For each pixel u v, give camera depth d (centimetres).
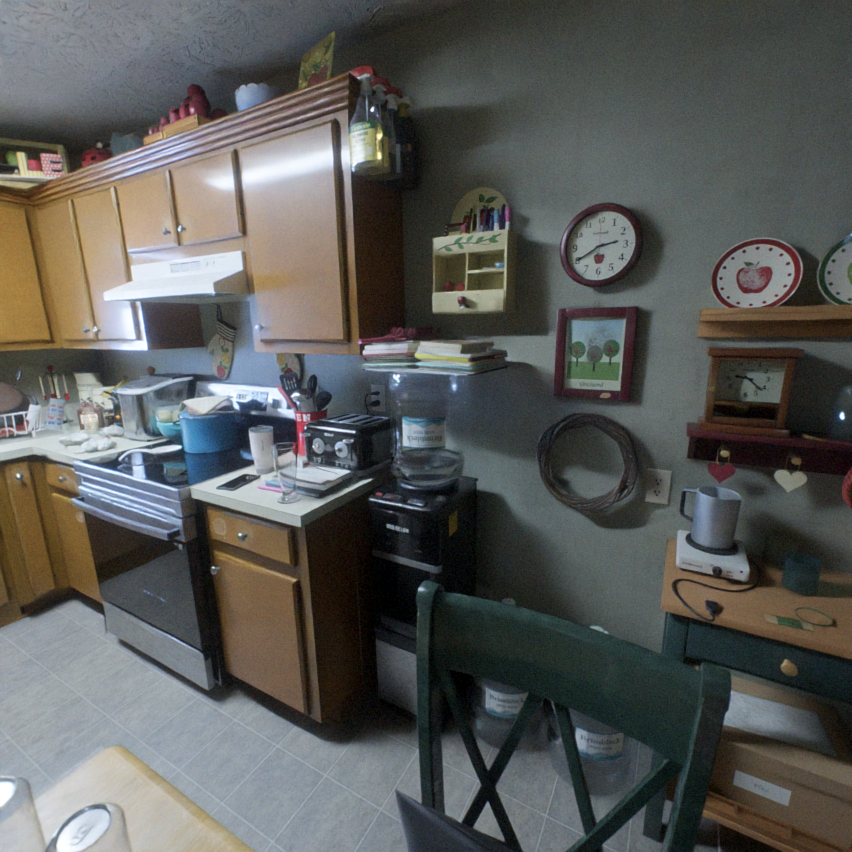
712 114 119.5
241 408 222.2
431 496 153.2
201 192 173.9
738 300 122.1
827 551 126.9
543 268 148.7
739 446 130.3
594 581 162.4
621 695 69.0
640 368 140.6
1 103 202.9
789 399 124.0
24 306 239.9
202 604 171.5
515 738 79.1
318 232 150.6
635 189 131.5
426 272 169.7
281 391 190.8
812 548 128.4
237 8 145.0
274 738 164.6
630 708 68.2
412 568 168.7
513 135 144.7
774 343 123.1
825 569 126.7
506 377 162.8
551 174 141.6
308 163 146.9
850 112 107.0
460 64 148.2
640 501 148.9
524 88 140.3
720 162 120.7
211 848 62.9
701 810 61.5
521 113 142.2
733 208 121.4
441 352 138.8
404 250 172.3
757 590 117.4
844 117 107.7
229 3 142.7
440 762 86.2
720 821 120.4
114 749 78.4
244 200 166.5
